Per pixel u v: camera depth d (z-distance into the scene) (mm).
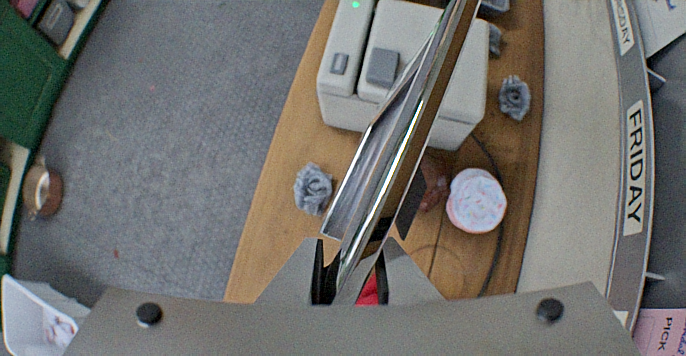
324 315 73
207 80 1600
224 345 63
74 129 1569
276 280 114
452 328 67
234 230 1428
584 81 424
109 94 1609
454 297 496
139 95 1597
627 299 200
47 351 1208
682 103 202
